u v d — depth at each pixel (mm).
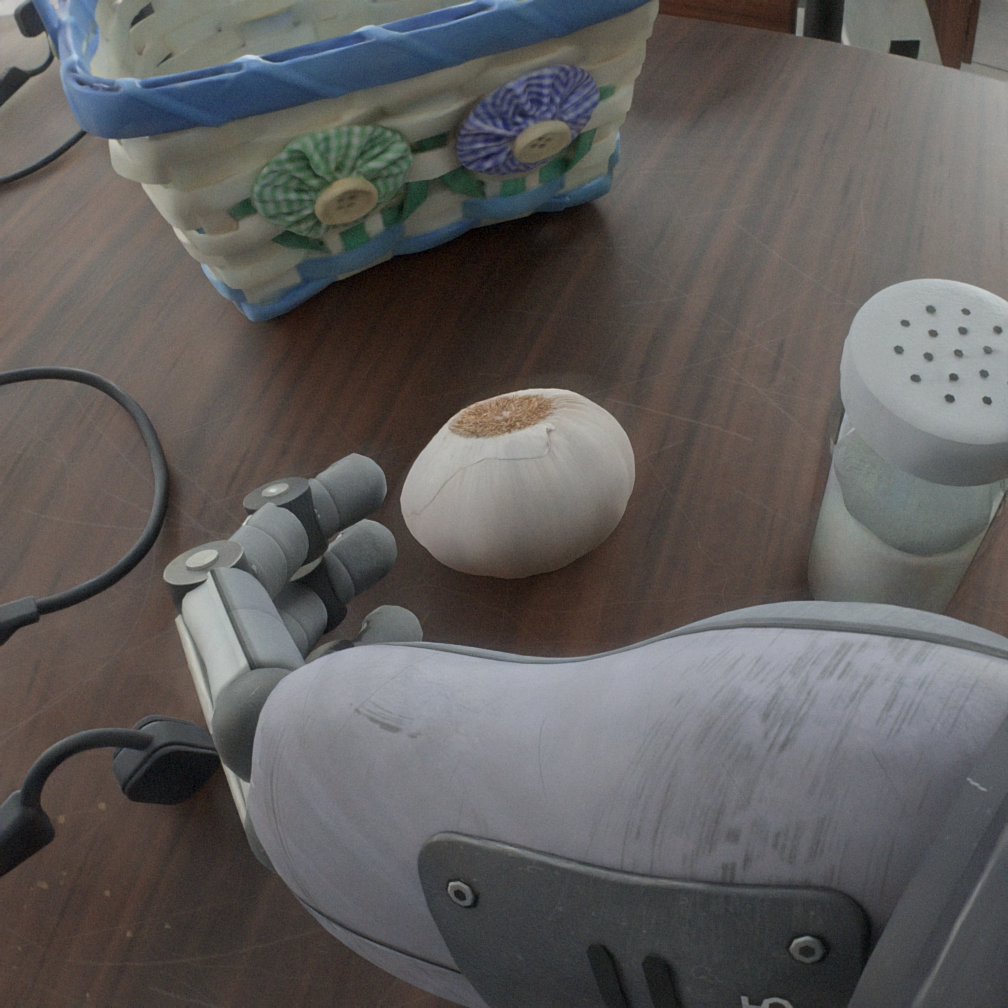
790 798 64
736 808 65
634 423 275
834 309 290
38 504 292
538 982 80
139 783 209
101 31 278
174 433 300
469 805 79
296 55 213
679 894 67
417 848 82
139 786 210
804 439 264
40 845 202
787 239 311
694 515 255
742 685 69
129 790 208
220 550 138
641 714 72
